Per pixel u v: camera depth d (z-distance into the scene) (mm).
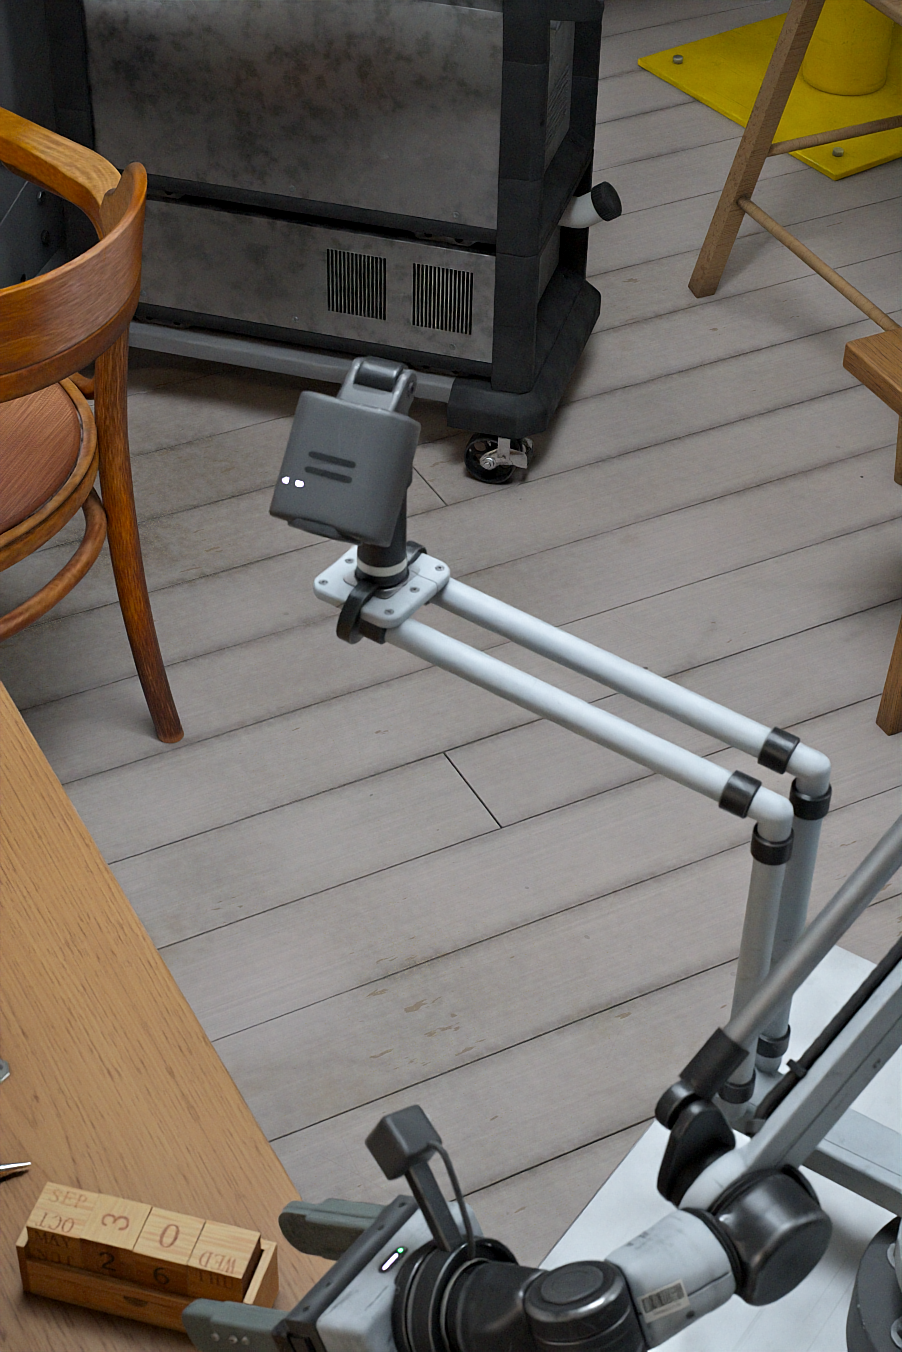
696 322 3460
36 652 2845
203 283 3094
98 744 2719
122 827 2614
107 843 2594
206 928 2498
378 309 3041
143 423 3227
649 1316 1053
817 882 2569
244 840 2602
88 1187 1325
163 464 3153
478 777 2689
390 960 2468
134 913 1490
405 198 2927
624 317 3466
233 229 3028
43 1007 1428
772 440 3227
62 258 3303
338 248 3001
